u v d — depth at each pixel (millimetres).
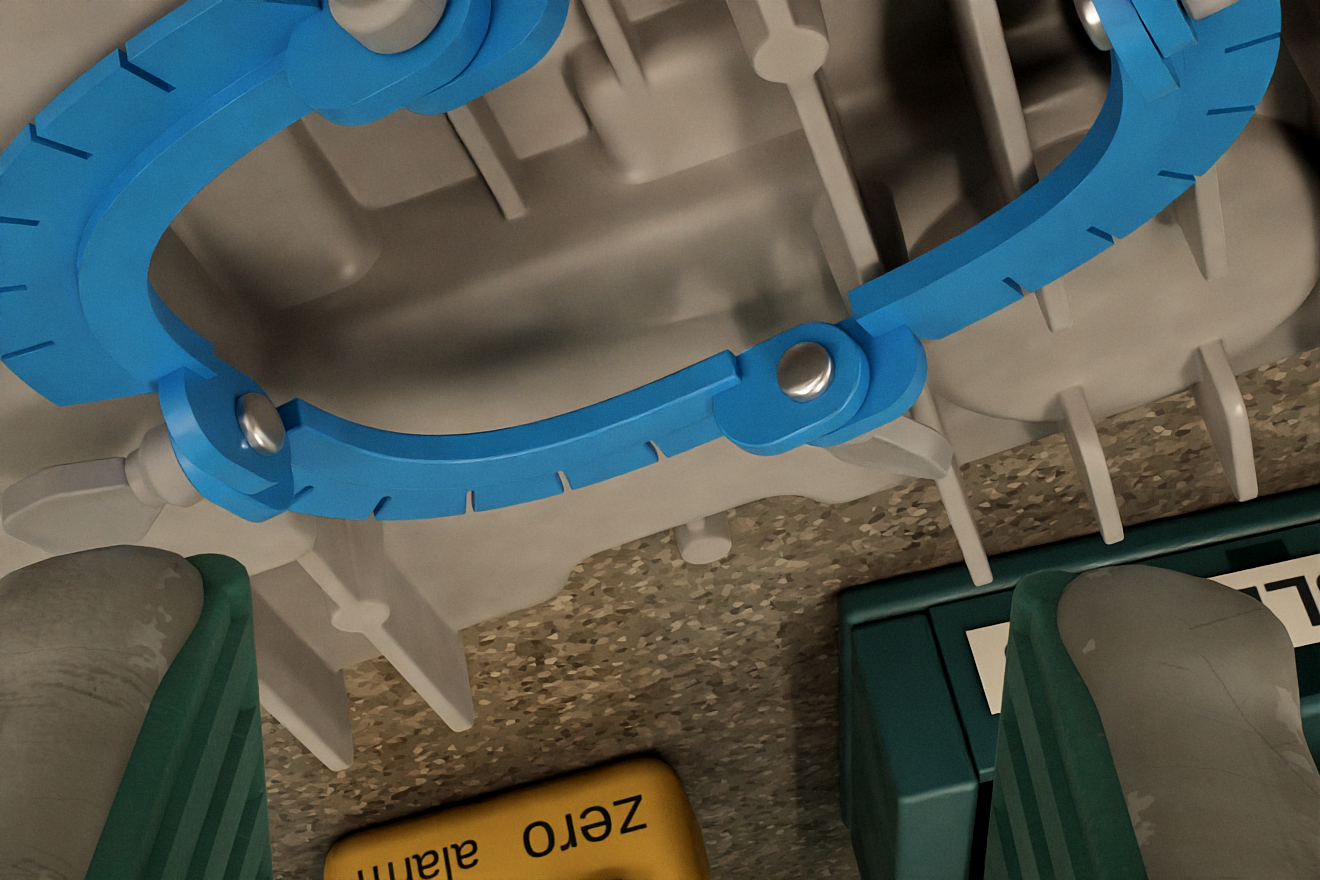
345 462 210
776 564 331
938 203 230
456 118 216
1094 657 113
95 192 171
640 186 227
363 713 342
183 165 168
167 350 188
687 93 220
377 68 155
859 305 209
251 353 230
